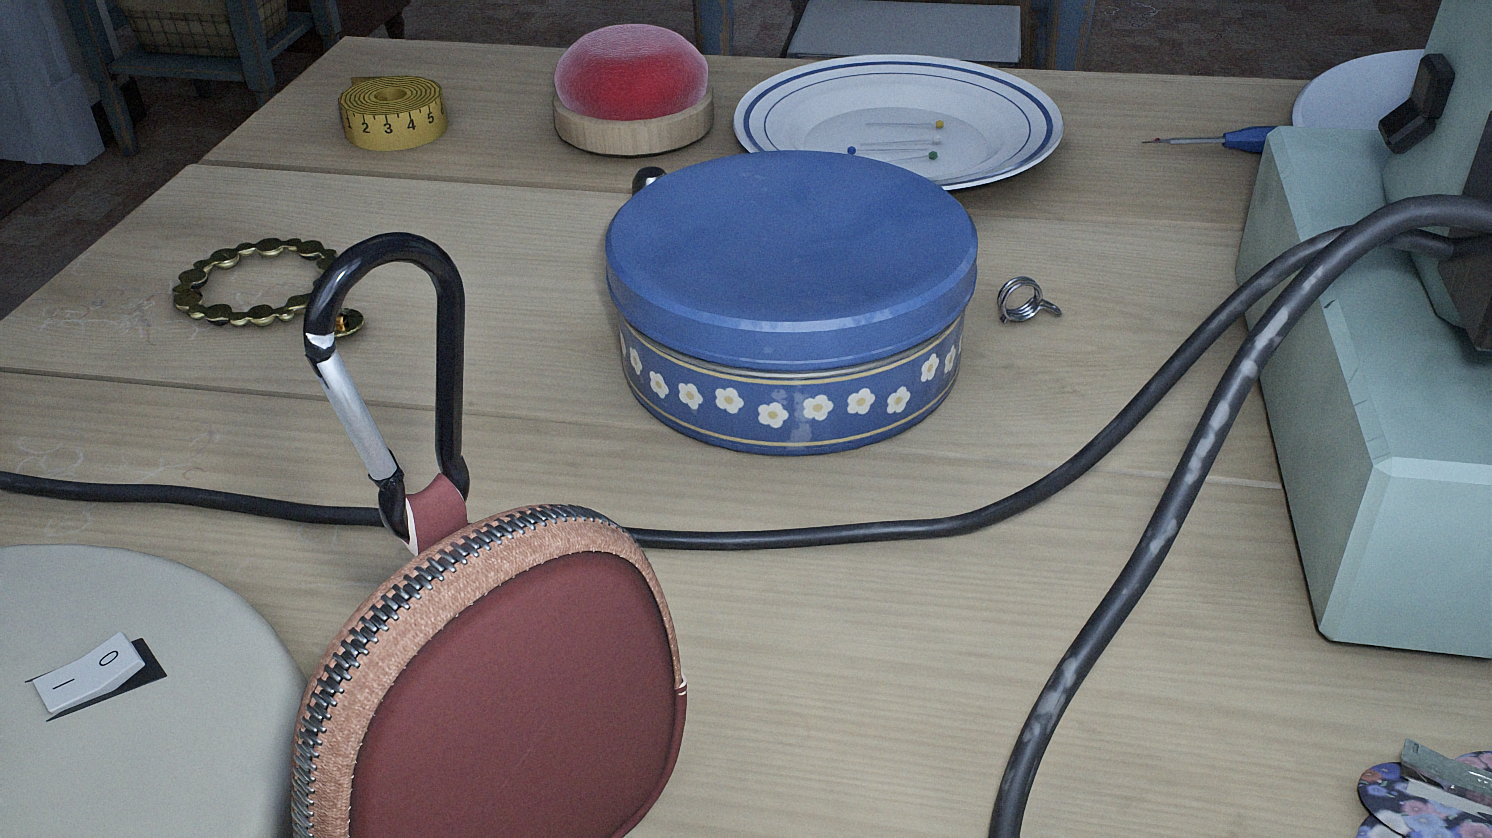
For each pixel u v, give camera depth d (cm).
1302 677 31.9
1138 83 61.2
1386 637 31.3
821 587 34.7
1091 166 54.4
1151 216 50.8
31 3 214.7
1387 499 29.0
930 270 38.3
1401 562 29.9
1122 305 45.7
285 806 27.4
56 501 38.2
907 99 58.6
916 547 35.8
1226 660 32.3
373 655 21.2
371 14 256.7
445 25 282.2
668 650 26.8
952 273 38.1
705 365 37.7
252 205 53.0
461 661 22.0
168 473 39.1
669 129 55.1
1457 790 27.7
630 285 38.2
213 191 54.1
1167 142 54.9
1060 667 28.6
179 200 53.4
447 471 22.6
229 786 27.2
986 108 56.7
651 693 26.6
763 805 29.1
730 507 37.3
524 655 23.0
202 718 28.6
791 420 38.2
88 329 45.7
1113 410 40.7
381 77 59.3
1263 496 37.3
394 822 22.5
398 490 21.9
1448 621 30.7
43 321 46.1
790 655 32.7
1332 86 54.4
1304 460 34.5
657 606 26.8
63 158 227.9
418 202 53.0
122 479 38.9
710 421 38.9
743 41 271.7
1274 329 27.5
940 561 35.4
